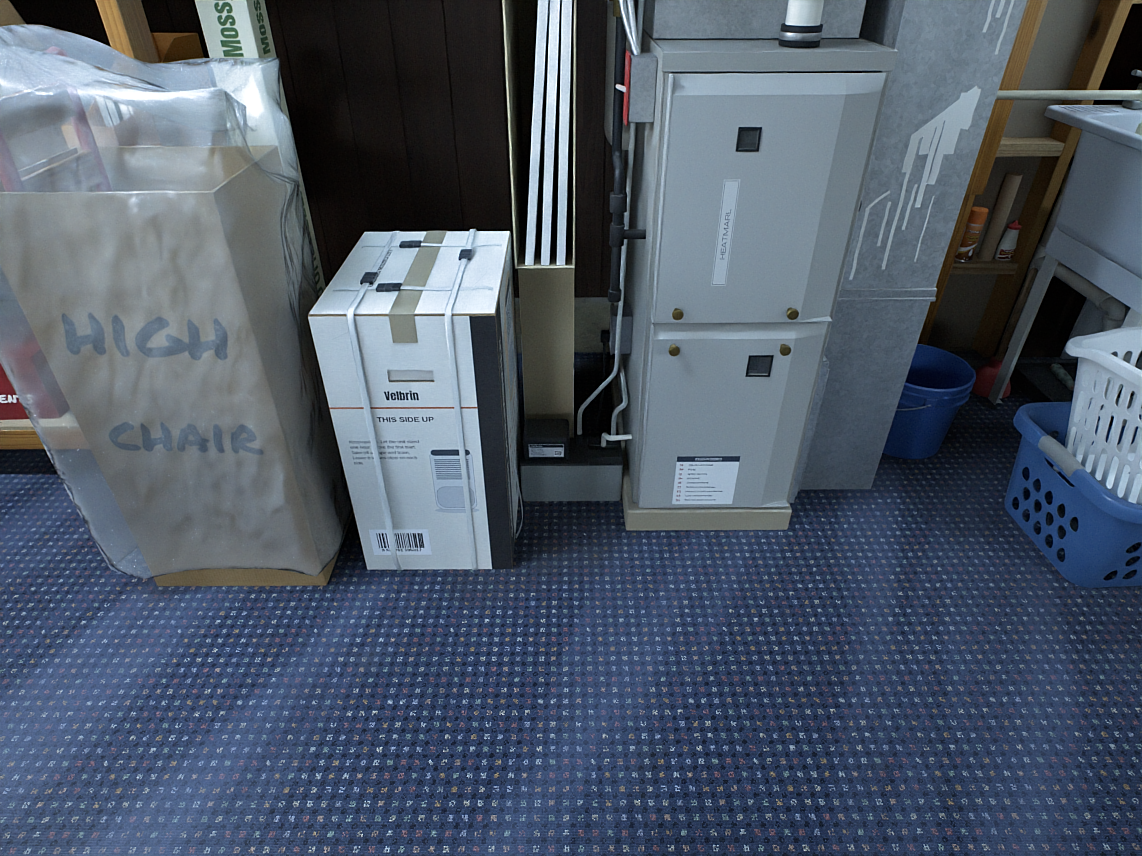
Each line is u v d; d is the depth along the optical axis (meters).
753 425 1.606
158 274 1.198
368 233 1.655
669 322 1.456
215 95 2.513
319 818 1.204
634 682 1.422
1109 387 1.693
